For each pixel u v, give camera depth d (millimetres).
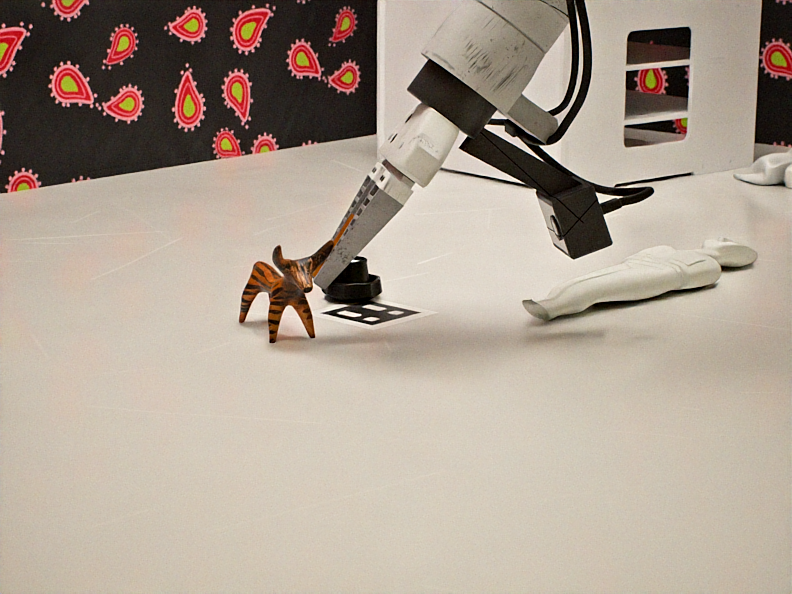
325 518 958
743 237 1686
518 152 1280
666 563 899
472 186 1946
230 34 2097
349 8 2239
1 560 899
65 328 1346
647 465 1045
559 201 1268
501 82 1249
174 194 1891
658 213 1800
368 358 1268
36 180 1922
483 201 1860
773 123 2235
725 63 2018
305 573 884
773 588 868
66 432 1101
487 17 1244
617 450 1072
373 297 1430
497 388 1197
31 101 1900
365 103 2289
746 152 2070
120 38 1976
